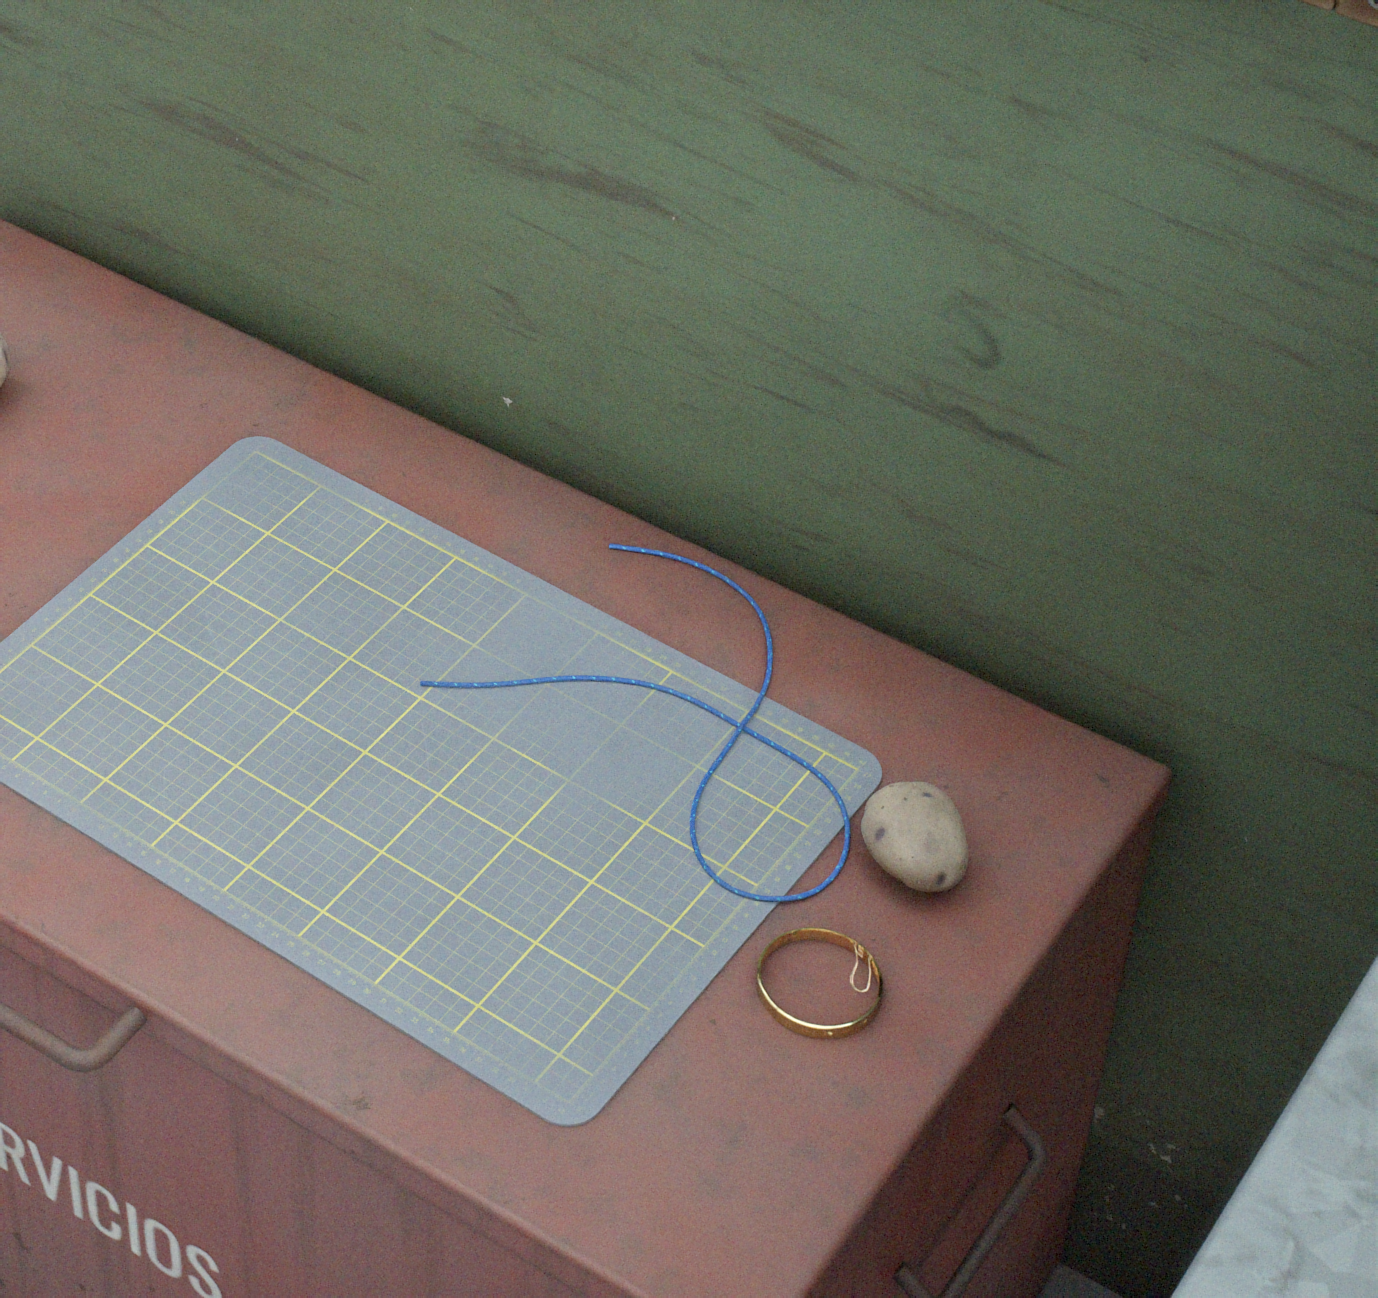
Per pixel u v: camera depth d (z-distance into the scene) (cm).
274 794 172.7
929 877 164.6
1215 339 158.7
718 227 175.0
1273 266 154.1
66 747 175.4
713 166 172.7
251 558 186.2
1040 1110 180.8
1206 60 149.8
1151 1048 191.3
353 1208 162.8
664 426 186.6
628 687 178.2
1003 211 162.3
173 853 169.7
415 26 180.5
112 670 179.7
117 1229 180.8
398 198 189.5
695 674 178.9
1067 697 179.0
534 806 171.8
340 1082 158.9
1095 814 171.2
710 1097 158.0
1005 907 166.6
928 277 167.8
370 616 182.6
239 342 200.8
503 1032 160.8
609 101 174.7
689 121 171.9
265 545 187.0
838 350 174.7
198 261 204.5
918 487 176.9
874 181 166.4
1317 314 154.1
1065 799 172.0
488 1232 154.7
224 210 200.0
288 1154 163.8
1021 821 170.9
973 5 156.2
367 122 187.5
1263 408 159.3
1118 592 172.2
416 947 164.8
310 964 164.1
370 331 198.0
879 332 172.1
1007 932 165.3
